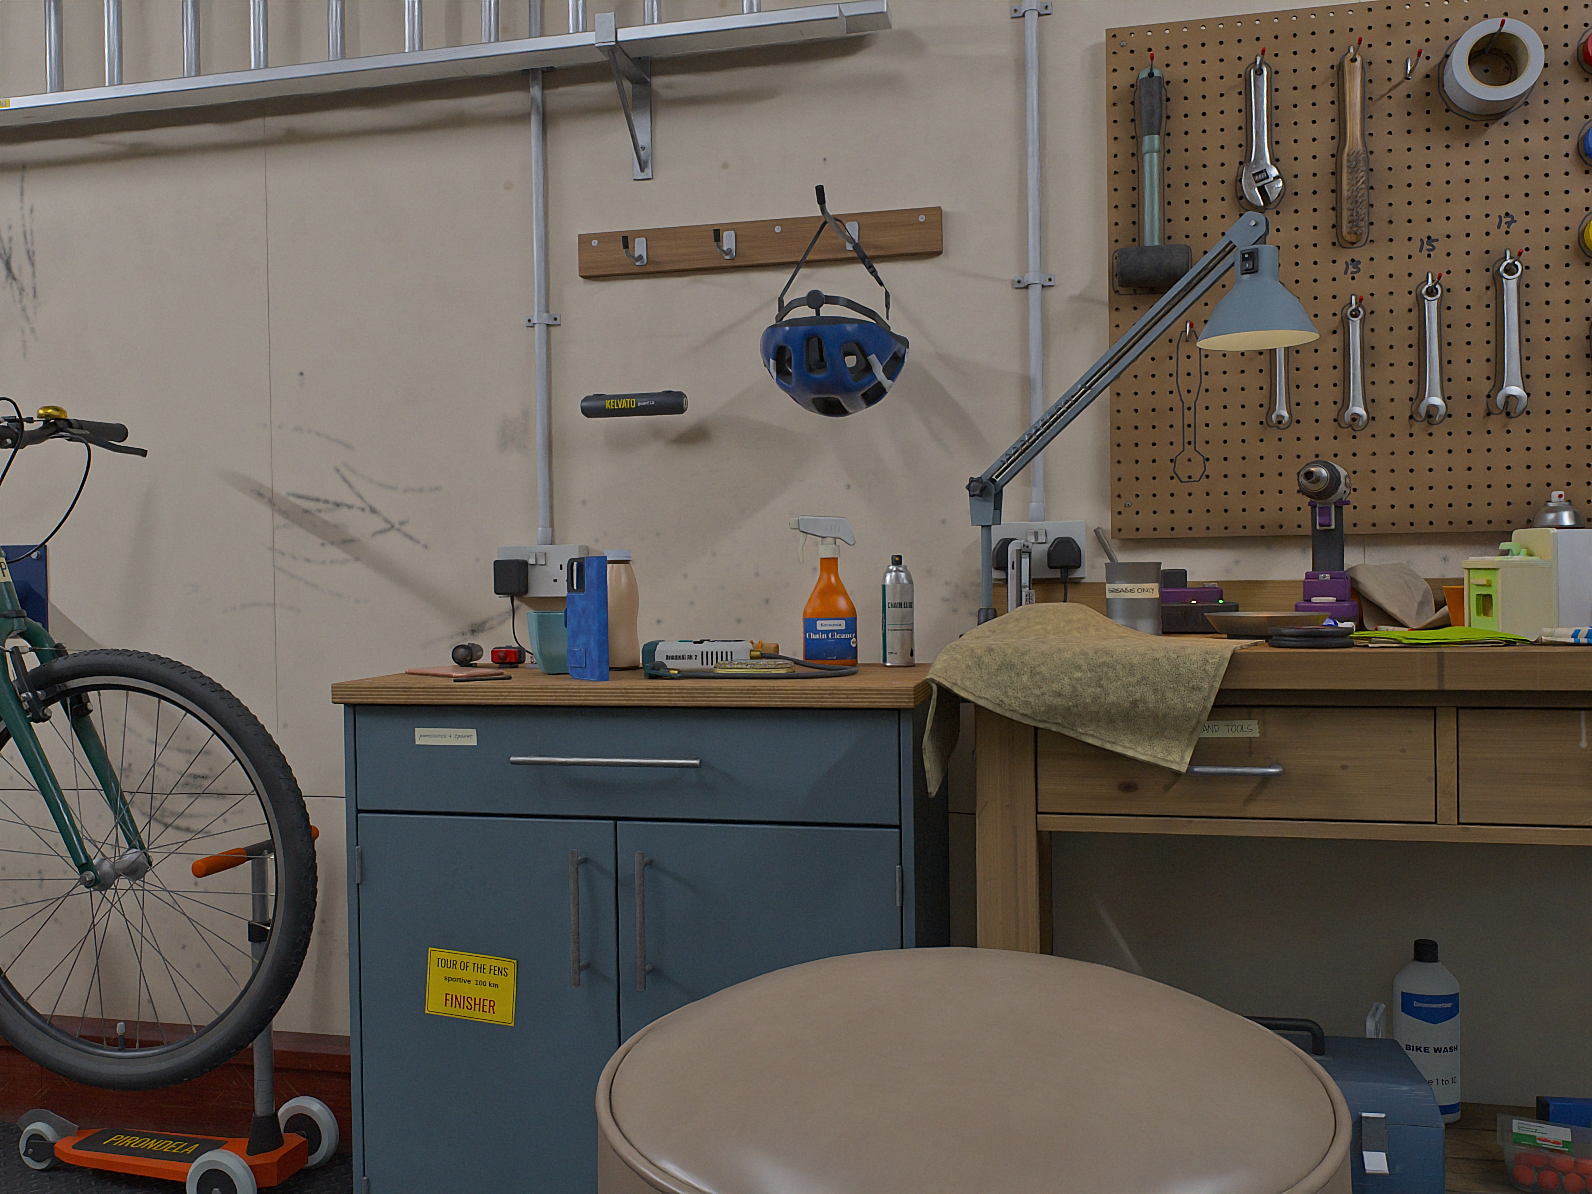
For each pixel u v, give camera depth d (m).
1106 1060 0.578
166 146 2.354
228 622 2.344
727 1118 0.561
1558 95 1.828
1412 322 1.876
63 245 2.406
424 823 1.781
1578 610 1.623
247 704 2.339
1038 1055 0.578
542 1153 1.751
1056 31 2.004
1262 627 1.548
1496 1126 1.759
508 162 2.208
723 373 2.131
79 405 2.405
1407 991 1.775
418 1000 1.788
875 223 2.053
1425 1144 1.493
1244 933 1.967
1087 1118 0.536
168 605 2.371
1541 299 1.838
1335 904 1.938
